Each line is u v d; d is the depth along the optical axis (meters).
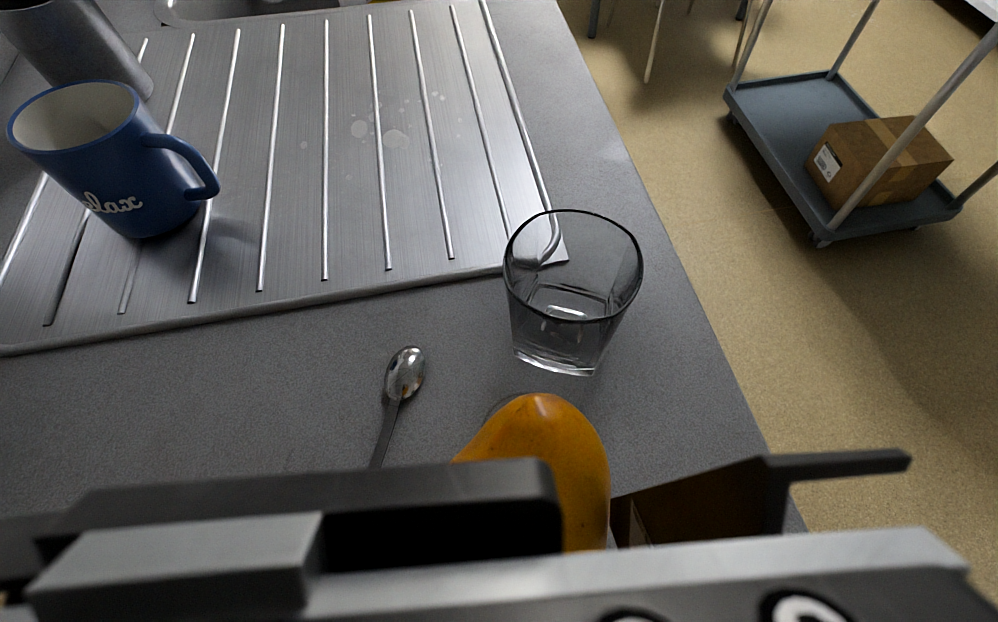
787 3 2.316
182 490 0.054
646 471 0.308
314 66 0.533
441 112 0.490
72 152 0.328
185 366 0.347
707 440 0.318
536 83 0.519
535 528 0.052
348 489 0.053
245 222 0.415
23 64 0.537
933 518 1.132
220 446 0.317
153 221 0.392
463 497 0.051
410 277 0.384
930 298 1.446
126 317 0.366
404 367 0.333
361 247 0.400
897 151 1.175
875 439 1.227
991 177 1.354
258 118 0.487
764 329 1.394
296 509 0.050
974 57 0.982
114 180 0.354
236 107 0.496
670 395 0.335
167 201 0.390
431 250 0.398
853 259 1.523
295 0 0.912
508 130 0.475
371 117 0.487
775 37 2.169
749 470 0.067
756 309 1.429
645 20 2.247
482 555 0.053
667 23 2.233
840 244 1.554
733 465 0.071
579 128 0.480
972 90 1.957
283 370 0.346
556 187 0.438
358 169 0.448
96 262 0.393
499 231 0.408
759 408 1.271
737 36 2.175
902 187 1.441
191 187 0.409
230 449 0.316
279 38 0.558
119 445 0.318
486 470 0.056
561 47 0.554
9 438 0.321
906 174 1.391
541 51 0.550
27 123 0.352
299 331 0.362
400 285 0.377
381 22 0.578
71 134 0.381
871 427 1.243
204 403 0.333
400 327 0.364
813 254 1.534
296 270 0.388
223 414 0.329
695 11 2.286
